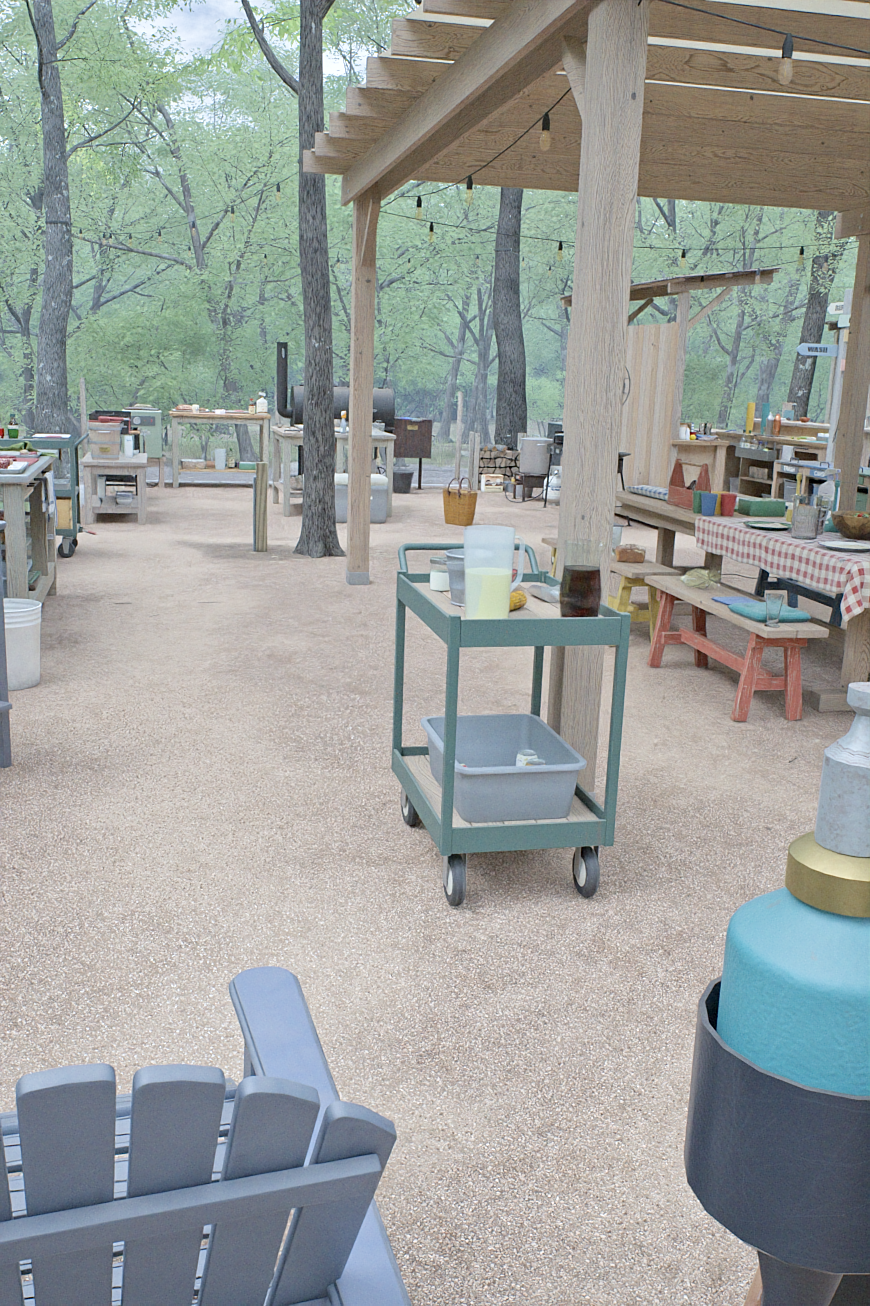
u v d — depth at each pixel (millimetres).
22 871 3418
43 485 6425
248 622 6899
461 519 11666
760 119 5888
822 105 5940
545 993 2846
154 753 4506
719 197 8473
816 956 420
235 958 2962
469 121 5407
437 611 3197
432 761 3666
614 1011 2776
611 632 3159
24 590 5816
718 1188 447
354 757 4544
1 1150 919
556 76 5623
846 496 8926
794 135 6580
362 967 2935
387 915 3227
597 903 3347
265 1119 995
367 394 7956
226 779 4244
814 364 16960
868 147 6691
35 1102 892
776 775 4508
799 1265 430
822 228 16367
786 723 5213
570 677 3867
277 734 4797
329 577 8507
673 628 7156
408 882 3438
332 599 7688
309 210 8853
